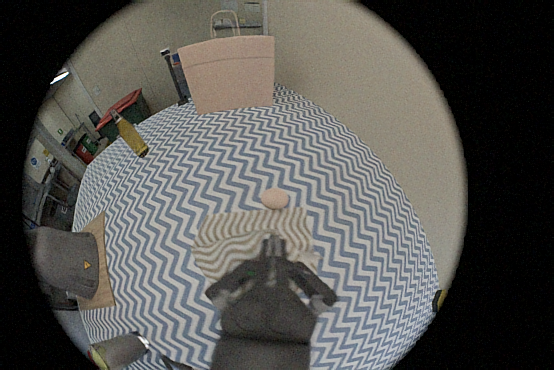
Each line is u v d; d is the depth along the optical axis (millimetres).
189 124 457
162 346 152
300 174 322
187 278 232
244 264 132
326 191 296
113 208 318
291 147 364
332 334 152
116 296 199
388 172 310
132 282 222
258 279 110
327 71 332
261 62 313
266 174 327
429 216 172
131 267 239
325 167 328
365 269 204
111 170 403
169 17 440
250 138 389
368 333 126
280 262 128
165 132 455
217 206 299
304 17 195
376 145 327
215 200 305
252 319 79
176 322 187
